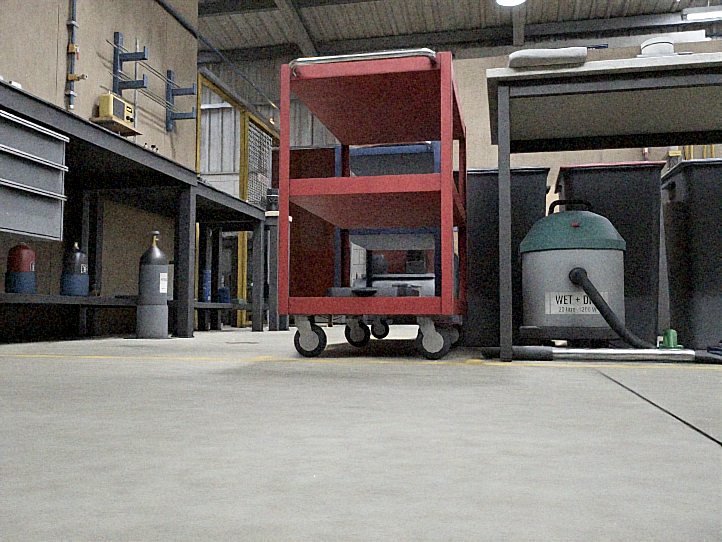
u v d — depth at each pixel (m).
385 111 2.270
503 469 0.547
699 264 2.493
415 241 3.142
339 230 2.899
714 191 2.489
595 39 8.151
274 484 0.497
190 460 0.577
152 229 4.683
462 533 0.387
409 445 0.647
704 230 2.492
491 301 2.646
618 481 0.509
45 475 0.522
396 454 0.605
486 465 0.562
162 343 2.883
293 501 0.452
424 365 1.672
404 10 8.388
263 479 0.512
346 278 2.696
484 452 0.615
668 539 0.378
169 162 3.376
